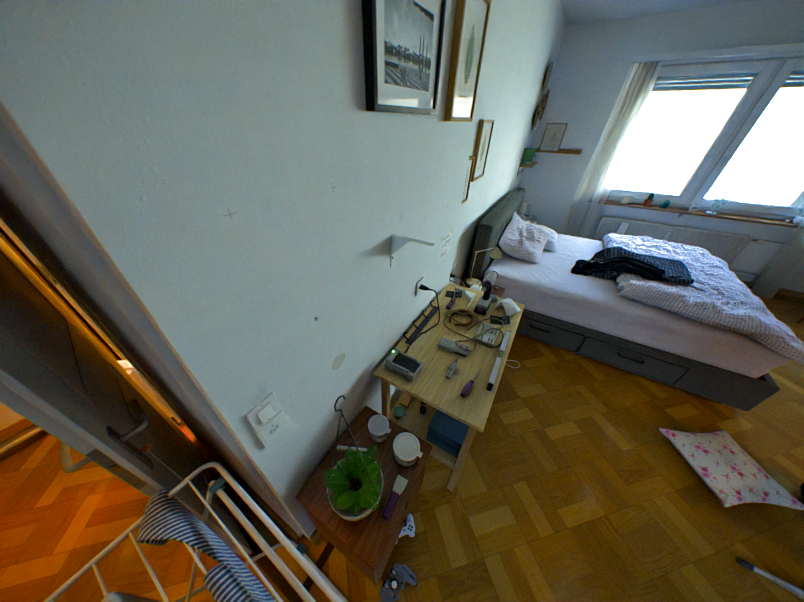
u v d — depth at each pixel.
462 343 1.386
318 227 0.668
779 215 2.975
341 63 0.572
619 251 2.463
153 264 0.401
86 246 0.378
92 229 0.335
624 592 1.176
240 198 0.480
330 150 0.622
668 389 2.077
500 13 1.367
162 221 0.394
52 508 1.408
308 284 0.702
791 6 2.347
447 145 1.177
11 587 1.171
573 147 3.595
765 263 3.197
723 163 2.951
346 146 0.661
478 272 2.406
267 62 0.447
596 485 1.522
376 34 0.592
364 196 0.787
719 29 2.587
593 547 1.300
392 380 1.185
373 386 1.341
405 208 1.029
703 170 3.059
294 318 0.698
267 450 0.777
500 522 1.377
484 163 1.930
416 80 0.791
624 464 1.617
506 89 1.884
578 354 2.375
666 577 1.216
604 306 2.050
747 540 1.327
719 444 1.584
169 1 0.330
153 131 0.355
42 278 1.493
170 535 0.617
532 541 1.316
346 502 0.823
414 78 0.779
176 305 0.446
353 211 0.765
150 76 0.336
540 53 2.436
